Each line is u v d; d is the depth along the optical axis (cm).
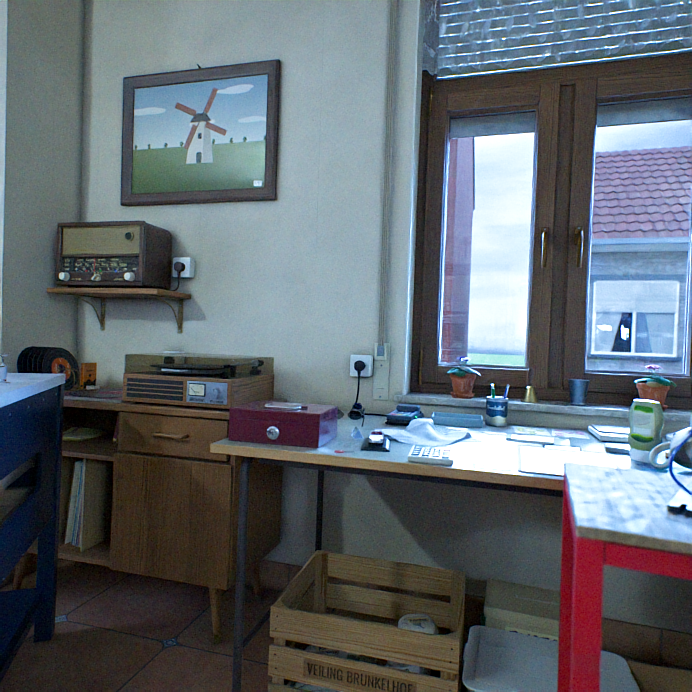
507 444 146.7
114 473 181.6
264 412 135.6
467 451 135.1
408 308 199.9
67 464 204.5
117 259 211.4
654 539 68.1
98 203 237.5
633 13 181.5
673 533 69.7
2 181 204.0
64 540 197.8
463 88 205.5
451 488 193.5
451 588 167.3
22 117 210.4
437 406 195.0
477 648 145.5
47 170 222.3
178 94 225.2
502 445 145.0
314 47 208.8
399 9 199.3
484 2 196.8
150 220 229.9
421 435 147.7
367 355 198.6
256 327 215.7
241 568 136.8
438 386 207.9
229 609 196.7
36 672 158.4
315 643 138.3
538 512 185.1
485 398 196.5
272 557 213.4
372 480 201.8
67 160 232.2
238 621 136.9
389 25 200.3
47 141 221.9
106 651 169.3
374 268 201.8
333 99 206.5
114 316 235.1
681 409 184.3
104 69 236.6
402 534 198.6
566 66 196.6
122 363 233.8
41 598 172.9
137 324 231.7
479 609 189.9
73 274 215.9
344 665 136.2
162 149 227.4
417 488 197.0
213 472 170.9
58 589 208.3
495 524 189.1
